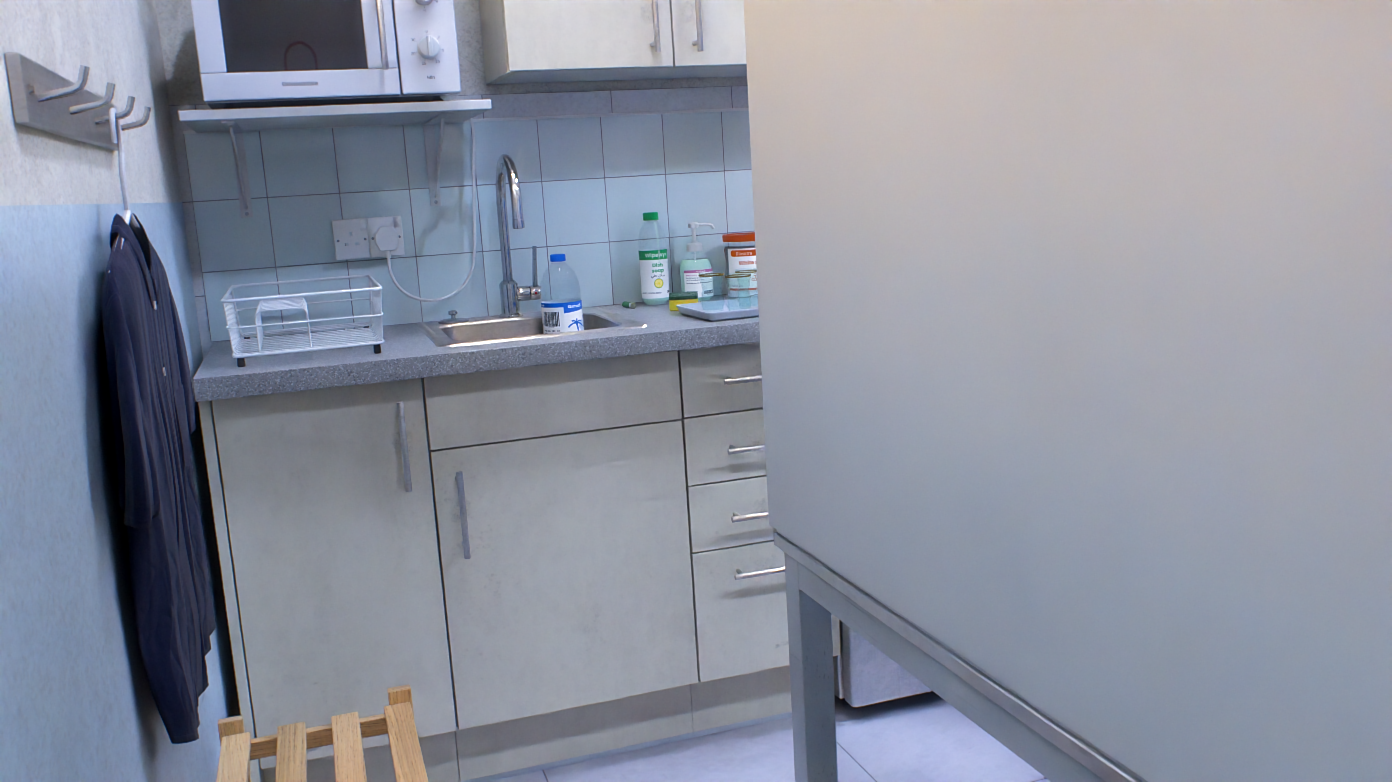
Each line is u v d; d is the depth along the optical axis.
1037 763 1.050
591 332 2.315
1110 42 0.828
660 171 2.799
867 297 1.229
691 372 2.341
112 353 1.216
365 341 2.220
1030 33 0.914
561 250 2.751
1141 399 0.839
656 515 2.363
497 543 2.266
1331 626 0.701
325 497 2.149
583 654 2.358
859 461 1.291
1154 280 0.813
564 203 2.737
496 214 2.690
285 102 2.205
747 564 2.445
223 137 2.484
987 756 2.382
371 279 2.382
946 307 1.080
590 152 2.738
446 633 2.261
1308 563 0.712
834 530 1.376
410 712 1.774
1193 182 0.767
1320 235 0.677
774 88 1.398
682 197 2.826
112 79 1.651
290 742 1.699
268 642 2.156
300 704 2.191
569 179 2.732
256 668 2.156
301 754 1.660
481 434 2.224
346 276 2.508
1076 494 0.924
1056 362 0.930
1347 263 0.661
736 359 2.368
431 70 2.213
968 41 0.997
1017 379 0.984
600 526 2.328
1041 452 0.963
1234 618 0.776
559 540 2.305
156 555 1.270
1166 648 0.844
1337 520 0.688
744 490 2.417
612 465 2.317
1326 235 0.673
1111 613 0.899
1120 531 0.878
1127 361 0.849
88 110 1.223
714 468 2.388
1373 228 0.643
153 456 1.239
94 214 1.371
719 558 2.422
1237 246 0.737
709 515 2.400
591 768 2.429
